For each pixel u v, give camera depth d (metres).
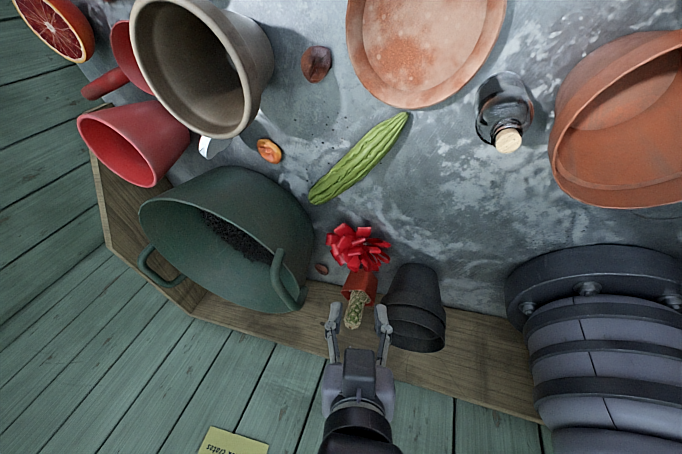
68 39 0.309
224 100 0.288
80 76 0.799
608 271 0.292
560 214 0.307
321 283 0.608
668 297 0.285
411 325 0.459
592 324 0.284
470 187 0.319
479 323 0.485
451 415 0.413
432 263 0.442
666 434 0.216
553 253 0.343
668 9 0.178
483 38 0.210
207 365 0.537
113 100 0.410
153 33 0.225
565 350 0.287
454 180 0.320
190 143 0.423
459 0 0.203
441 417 0.414
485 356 0.444
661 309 0.269
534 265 0.356
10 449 0.484
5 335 0.684
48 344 0.641
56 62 0.746
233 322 0.573
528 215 0.321
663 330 0.258
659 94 0.207
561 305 0.319
